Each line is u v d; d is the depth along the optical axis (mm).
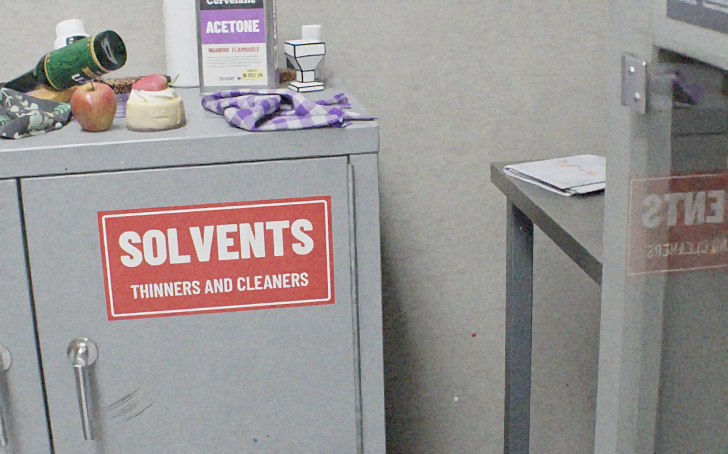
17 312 1496
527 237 1774
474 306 2093
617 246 1090
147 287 1513
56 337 1513
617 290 1098
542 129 2020
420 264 2055
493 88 1986
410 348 2097
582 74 2003
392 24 1930
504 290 2093
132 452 1575
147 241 1496
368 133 1498
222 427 1584
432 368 2115
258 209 1506
